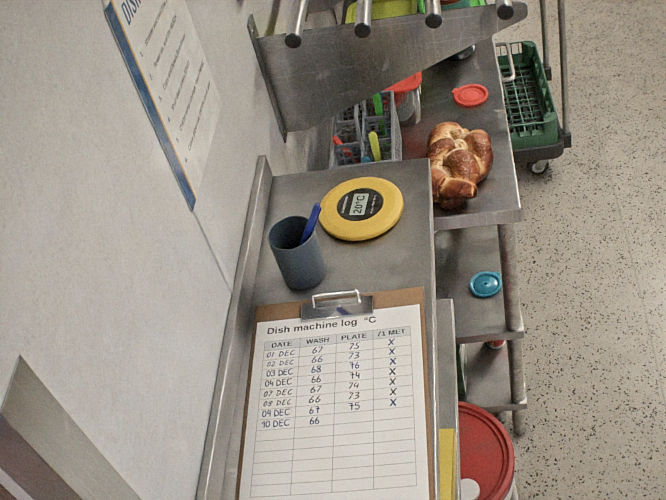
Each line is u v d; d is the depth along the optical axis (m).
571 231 2.533
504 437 1.675
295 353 1.013
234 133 1.137
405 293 1.046
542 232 2.556
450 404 1.311
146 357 0.775
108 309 0.707
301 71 1.328
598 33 3.270
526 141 2.598
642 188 2.597
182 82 0.942
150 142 0.839
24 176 0.588
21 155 0.586
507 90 2.835
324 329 1.031
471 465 1.655
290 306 1.071
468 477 1.637
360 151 1.512
